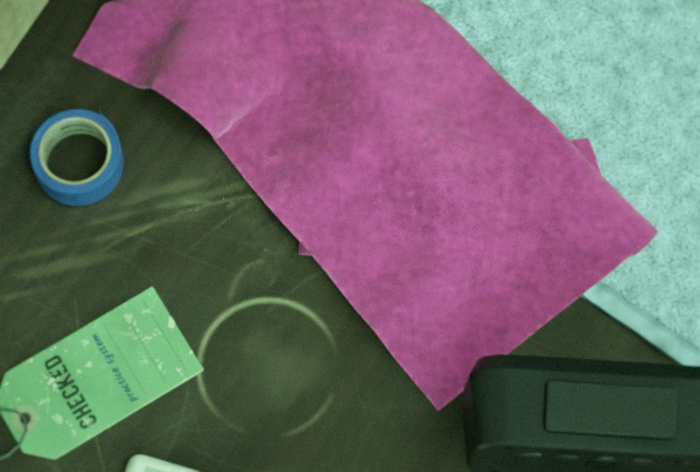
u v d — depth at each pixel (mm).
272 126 929
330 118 917
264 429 879
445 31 936
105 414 878
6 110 933
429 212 901
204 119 913
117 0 951
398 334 890
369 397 886
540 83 942
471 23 953
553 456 823
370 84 915
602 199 904
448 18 954
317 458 875
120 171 917
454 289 897
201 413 881
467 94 926
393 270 900
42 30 949
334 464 874
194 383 886
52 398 880
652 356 898
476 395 821
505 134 918
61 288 901
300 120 926
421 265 897
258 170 921
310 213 909
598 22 955
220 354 892
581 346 898
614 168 927
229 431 879
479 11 956
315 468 873
